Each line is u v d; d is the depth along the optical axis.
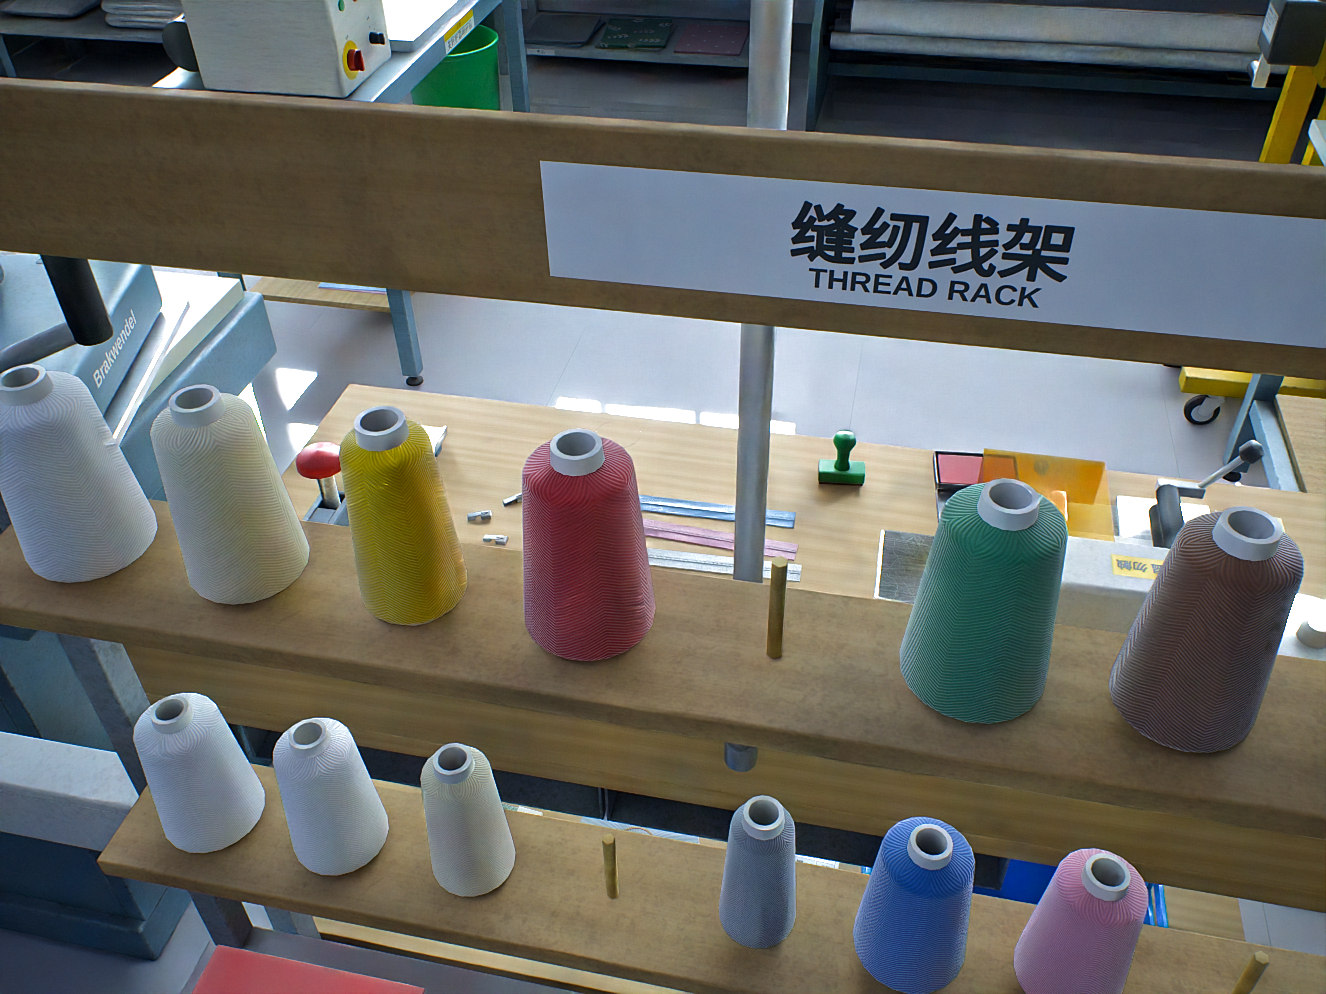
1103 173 0.403
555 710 0.541
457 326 3.406
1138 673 0.490
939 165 0.414
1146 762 0.498
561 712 0.541
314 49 2.588
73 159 0.494
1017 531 0.458
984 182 0.414
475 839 0.680
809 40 5.086
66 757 0.984
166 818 0.723
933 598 0.485
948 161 0.412
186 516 0.540
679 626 0.565
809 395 3.101
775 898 0.653
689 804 1.389
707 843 1.847
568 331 3.373
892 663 0.544
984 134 4.392
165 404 1.559
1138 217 0.410
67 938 1.885
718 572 1.428
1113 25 3.953
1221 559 0.445
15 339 1.274
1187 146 4.272
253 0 2.545
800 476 1.571
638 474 1.581
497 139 0.445
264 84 2.669
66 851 1.729
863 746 0.510
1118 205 0.409
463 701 1.179
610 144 0.436
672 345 3.304
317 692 1.224
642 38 4.872
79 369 1.243
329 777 0.676
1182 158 0.401
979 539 0.458
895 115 4.549
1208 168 0.395
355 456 0.507
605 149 0.438
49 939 1.937
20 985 1.877
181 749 0.688
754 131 0.426
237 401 0.541
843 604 0.574
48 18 5.050
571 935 0.700
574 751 1.192
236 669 1.230
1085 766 0.497
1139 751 0.502
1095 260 0.423
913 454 1.603
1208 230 0.407
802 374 3.178
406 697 1.196
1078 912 0.597
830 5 4.377
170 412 0.533
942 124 4.472
